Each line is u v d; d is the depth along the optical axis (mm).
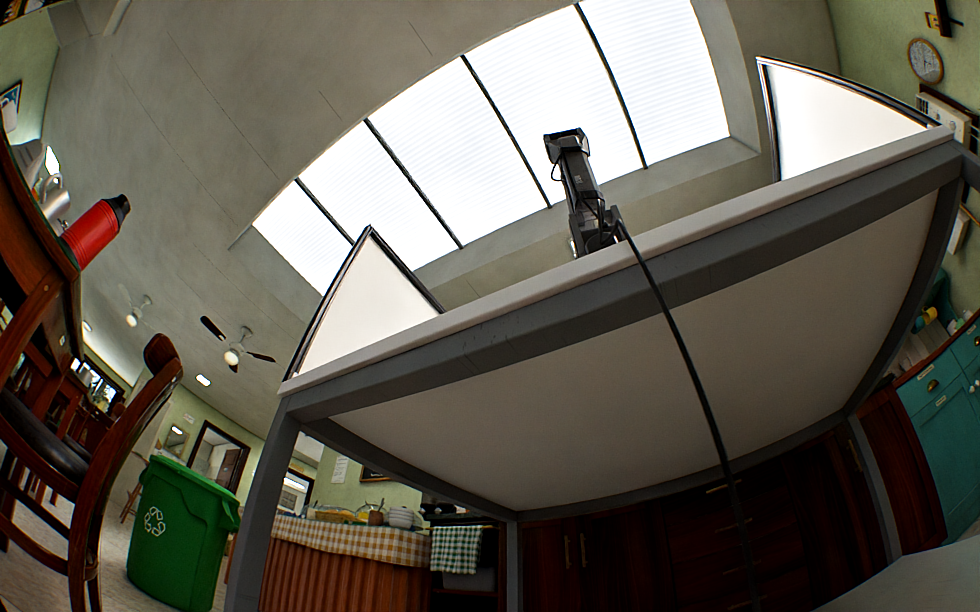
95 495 229
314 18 1121
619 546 981
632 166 2173
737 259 273
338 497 2549
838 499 618
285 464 458
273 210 2380
